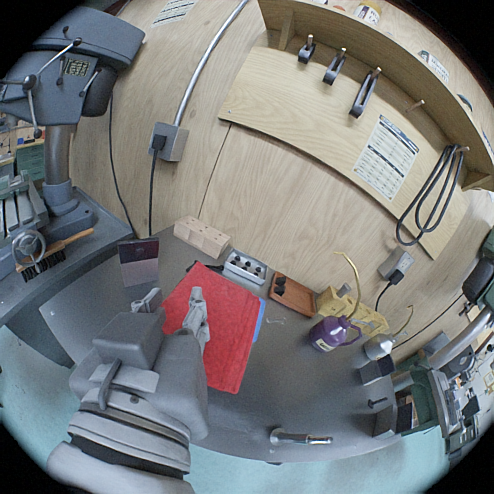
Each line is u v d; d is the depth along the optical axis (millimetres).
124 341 54
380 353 304
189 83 276
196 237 415
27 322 174
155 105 341
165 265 333
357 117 221
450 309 347
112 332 58
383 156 256
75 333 130
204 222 504
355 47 109
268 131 314
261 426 145
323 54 167
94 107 259
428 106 116
